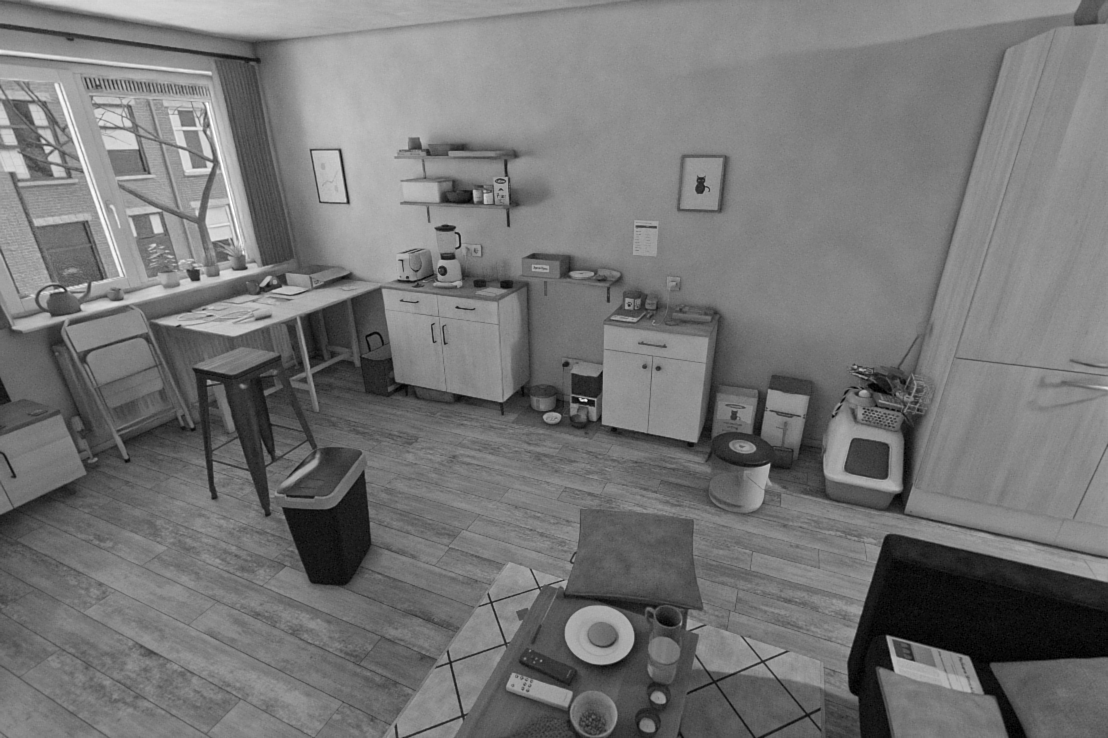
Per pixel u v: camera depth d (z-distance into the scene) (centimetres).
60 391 310.7
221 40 364.1
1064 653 138.9
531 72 314.4
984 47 233.6
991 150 227.4
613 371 322.2
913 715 123.9
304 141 398.9
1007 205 204.7
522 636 156.3
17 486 266.2
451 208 370.0
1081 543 242.7
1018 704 129.4
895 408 259.8
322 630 209.6
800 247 291.9
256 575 236.6
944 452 246.4
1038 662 135.5
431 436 346.0
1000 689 138.5
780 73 266.4
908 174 260.9
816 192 279.2
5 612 219.5
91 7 279.3
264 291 395.4
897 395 266.3
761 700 181.1
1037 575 141.5
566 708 135.3
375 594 226.0
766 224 294.4
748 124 280.1
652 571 169.4
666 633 147.5
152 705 182.4
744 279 309.8
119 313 318.6
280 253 420.0
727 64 273.9
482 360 353.7
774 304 308.3
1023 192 201.4
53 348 301.4
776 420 310.5
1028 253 207.5
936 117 248.8
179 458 325.2
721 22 268.3
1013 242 208.1
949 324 245.3
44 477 275.8
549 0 276.6
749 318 316.9
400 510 277.3
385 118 364.5
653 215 317.0
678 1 272.3
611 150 312.7
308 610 218.7
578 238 341.1
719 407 327.6
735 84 275.8
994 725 121.8
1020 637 141.7
